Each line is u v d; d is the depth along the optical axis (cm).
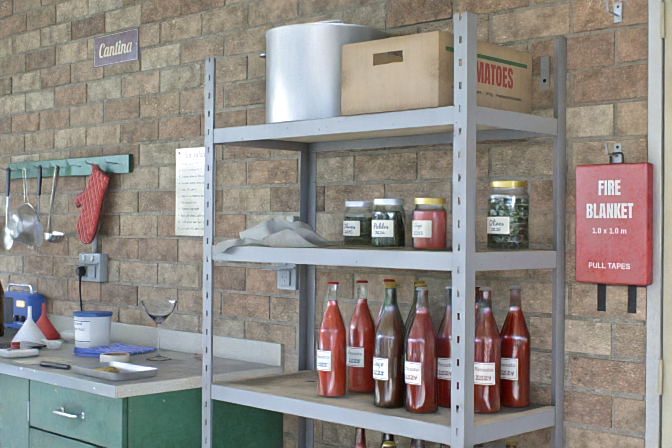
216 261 343.9
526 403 248.4
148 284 371.3
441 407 248.0
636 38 237.5
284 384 282.1
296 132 259.1
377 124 239.9
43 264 422.6
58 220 414.7
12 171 436.9
